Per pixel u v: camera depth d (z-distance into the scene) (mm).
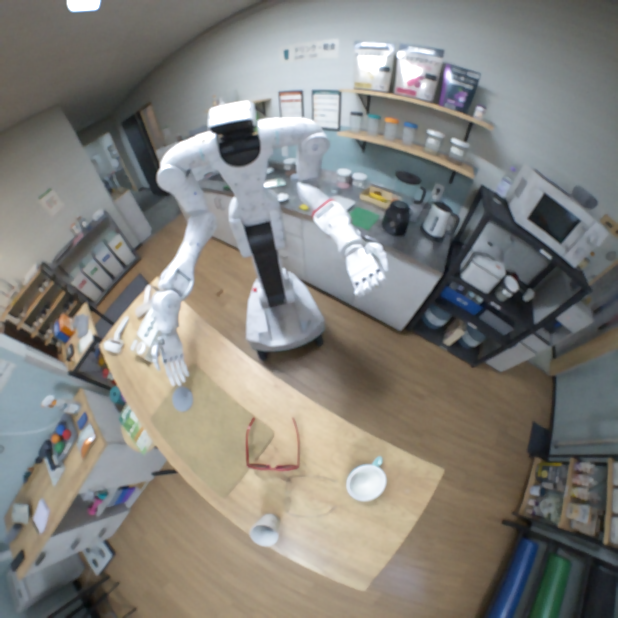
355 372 1570
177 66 989
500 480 911
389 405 1416
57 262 1237
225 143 457
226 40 716
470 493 920
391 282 1308
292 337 1392
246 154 491
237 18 539
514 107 427
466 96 500
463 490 951
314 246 1487
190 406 571
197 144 409
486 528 697
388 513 392
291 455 511
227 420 559
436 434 1252
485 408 1297
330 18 470
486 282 947
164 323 510
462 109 566
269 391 618
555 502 486
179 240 2523
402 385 1492
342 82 839
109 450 582
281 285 1098
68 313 1565
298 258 1717
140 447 664
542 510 531
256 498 432
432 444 1213
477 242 963
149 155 2584
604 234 302
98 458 513
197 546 750
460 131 732
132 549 589
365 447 518
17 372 326
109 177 3837
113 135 2496
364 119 1010
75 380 651
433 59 440
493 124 573
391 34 453
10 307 792
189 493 1010
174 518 859
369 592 559
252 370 654
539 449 945
